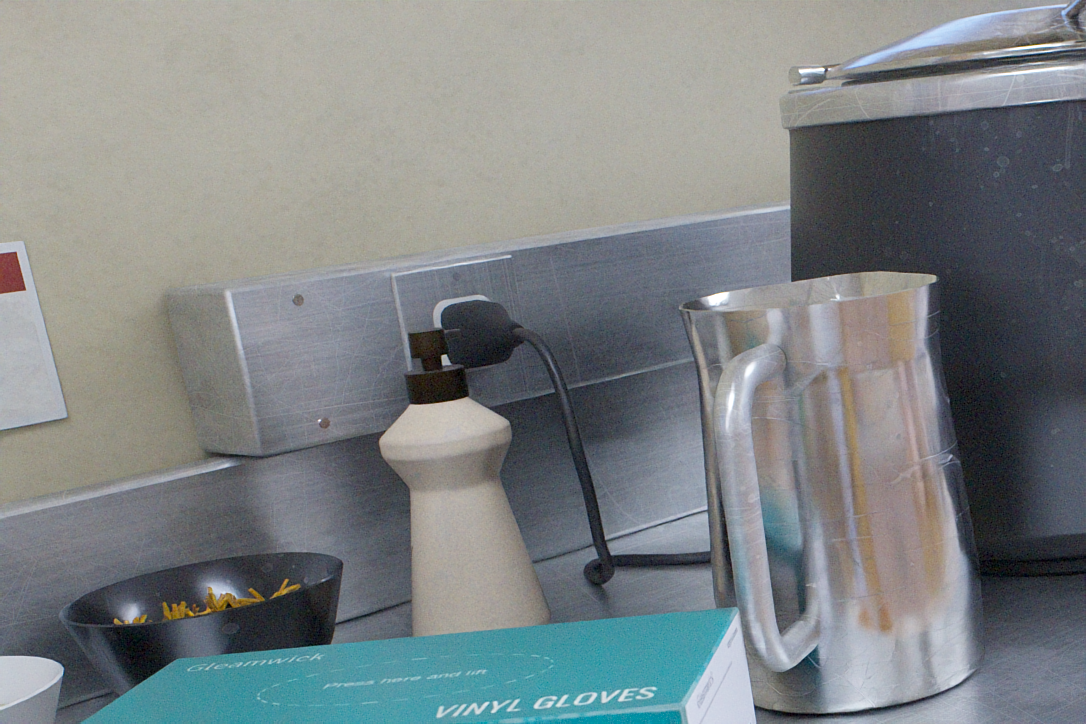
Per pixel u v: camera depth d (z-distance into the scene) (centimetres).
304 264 106.0
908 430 78.2
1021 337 91.3
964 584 81.7
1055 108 89.1
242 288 95.4
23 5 92.5
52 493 94.0
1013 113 89.3
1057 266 90.4
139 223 98.3
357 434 101.5
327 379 99.6
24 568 91.7
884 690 79.9
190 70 99.5
